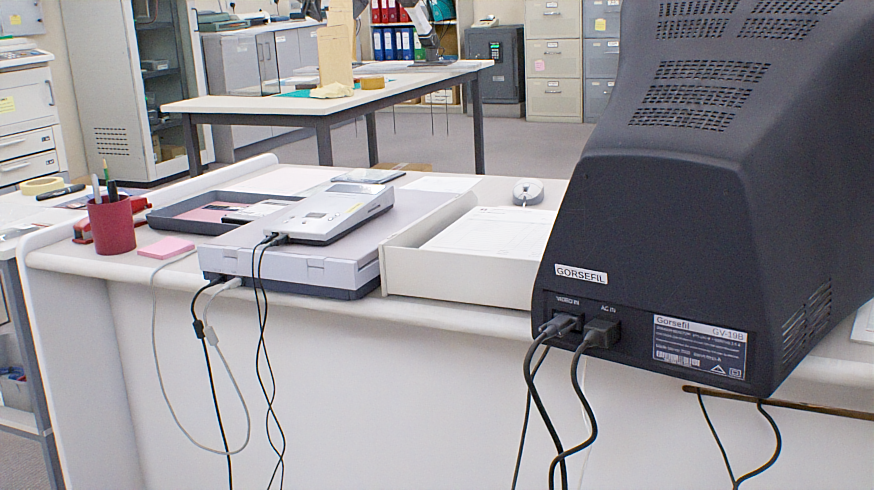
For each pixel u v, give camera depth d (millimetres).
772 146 897
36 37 5097
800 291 919
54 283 1706
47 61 4373
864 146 989
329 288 1291
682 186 906
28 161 4322
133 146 5265
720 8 1089
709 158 897
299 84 3650
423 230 1395
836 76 955
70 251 1632
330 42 3492
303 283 1312
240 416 1758
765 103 935
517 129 6602
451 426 1517
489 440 1488
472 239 1361
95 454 1838
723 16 1073
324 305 1327
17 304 1715
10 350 2121
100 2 5046
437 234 1446
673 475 1345
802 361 1021
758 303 868
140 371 1862
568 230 998
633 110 1006
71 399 1768
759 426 1257
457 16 7239
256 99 3441
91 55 5205
